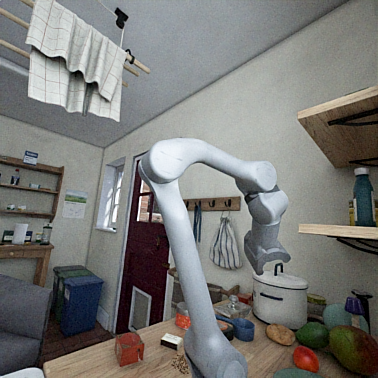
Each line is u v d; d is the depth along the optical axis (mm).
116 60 845
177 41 1251
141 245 2023
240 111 1333
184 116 1792
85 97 821
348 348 474
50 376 410
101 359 471
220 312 733
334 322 631
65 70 735
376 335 709
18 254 2093
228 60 1360
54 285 2569
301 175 983
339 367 517
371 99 432
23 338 1210
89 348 506
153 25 1163
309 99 1017
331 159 782
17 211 2295
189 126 1713
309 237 912
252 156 1207
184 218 321
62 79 725
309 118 521
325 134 595
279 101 1137
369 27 880
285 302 694
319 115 504
